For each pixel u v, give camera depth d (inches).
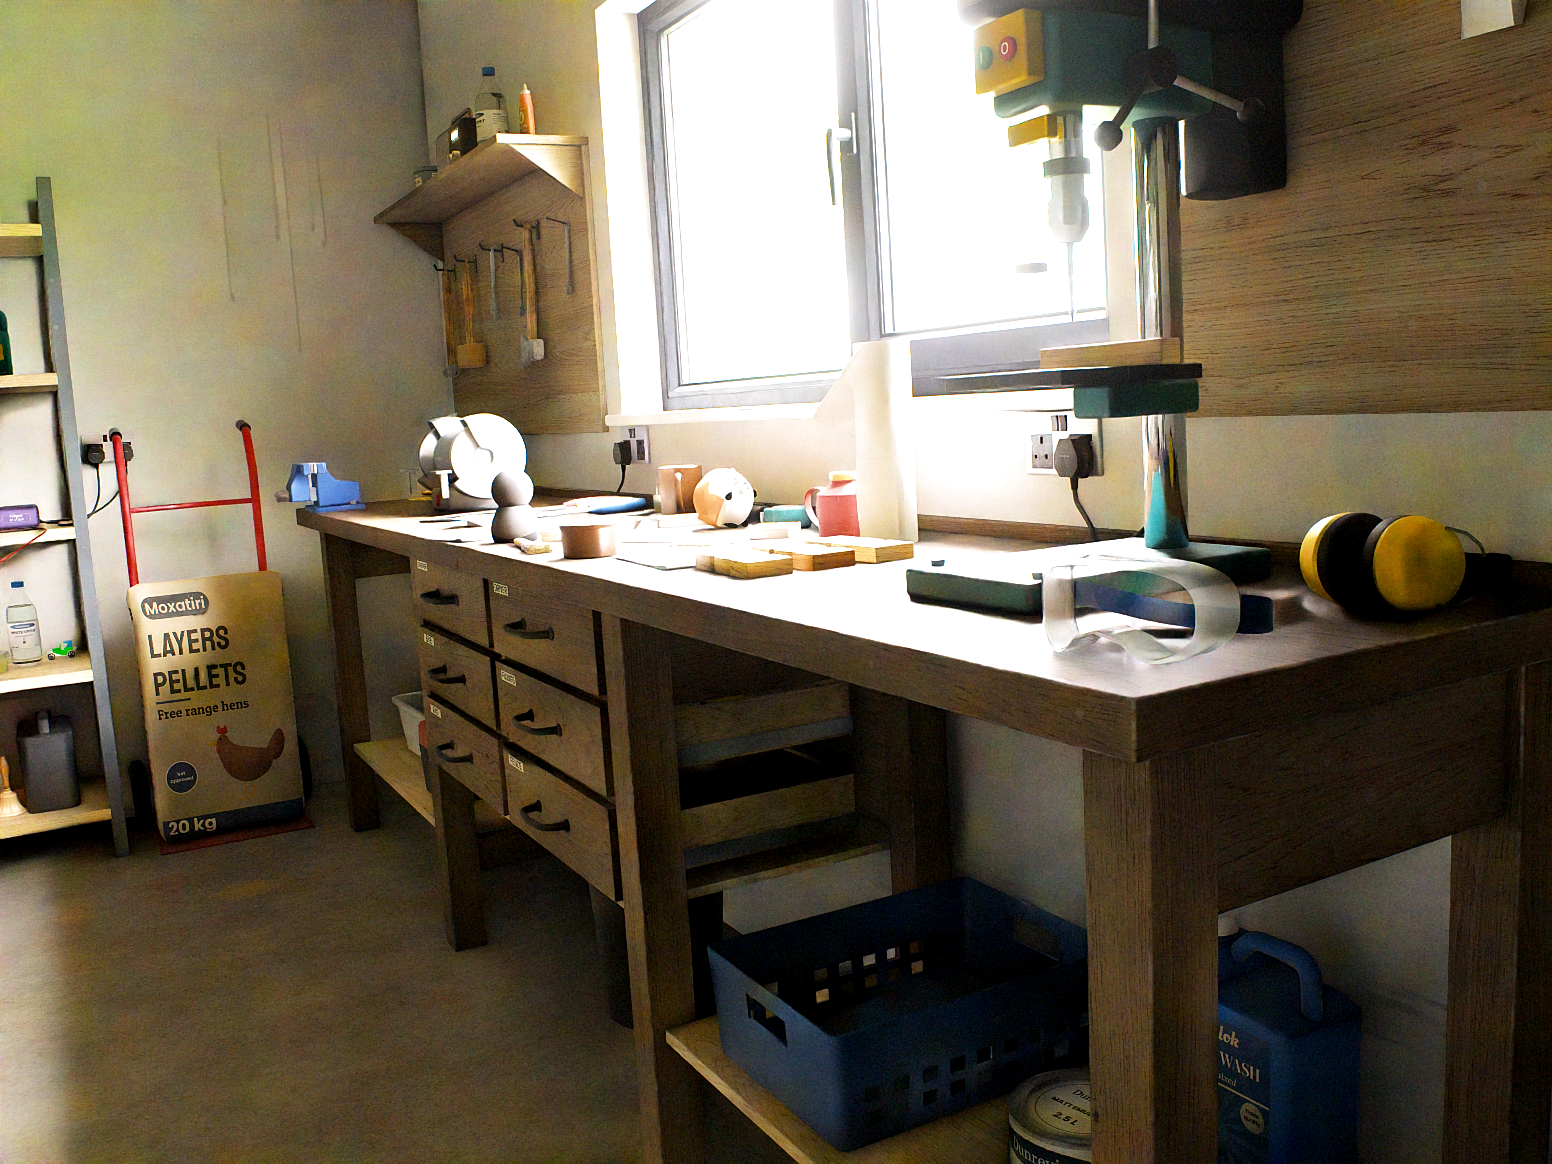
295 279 160.93
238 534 160.27
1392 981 56.01
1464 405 49.55
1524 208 46.56
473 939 112.13
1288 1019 52.65
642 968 73.59
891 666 44.56
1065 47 49.11
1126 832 38.35
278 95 158.10
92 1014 102.37
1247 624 42.05
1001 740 78.15
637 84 119.82
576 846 79.73
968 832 82.07
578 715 76.74
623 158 119.79
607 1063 90.83
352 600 143.97
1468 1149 49.45
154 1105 87.68
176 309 154.80
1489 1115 48.53
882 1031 60.33
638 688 71.44
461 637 108.06
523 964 108.33
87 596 138.01
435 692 105.45
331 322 163.40
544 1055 92.46
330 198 162.06
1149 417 55.06
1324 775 41.87
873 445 73.30
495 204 144.52
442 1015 99.61
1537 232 46.26
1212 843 38.82
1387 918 55.92
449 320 159.92
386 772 132.49
